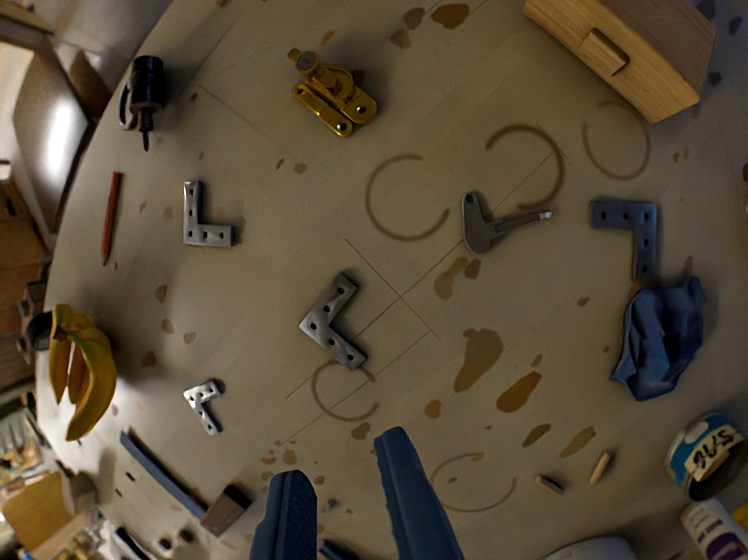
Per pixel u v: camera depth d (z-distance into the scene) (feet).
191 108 0.799
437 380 0.775
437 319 0.746
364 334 0.798
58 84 2.760
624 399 0.657
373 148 0.705
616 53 0.404
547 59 0.560
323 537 1.015
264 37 0.706
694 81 0.324
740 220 0.477
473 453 0.791
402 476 0.239
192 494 1.181
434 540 0.169
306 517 0.267
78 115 2.697
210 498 1.145
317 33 0.674
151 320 0.994
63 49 4.486
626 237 0.595
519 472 0.769
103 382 0.959
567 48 0.539
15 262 4.370
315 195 0.760
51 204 3.113
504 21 0.563
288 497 0.267
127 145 0.889
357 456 0.882
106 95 3.619
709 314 0.550
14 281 4.117
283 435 0.935
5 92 5.707
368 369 0.814
